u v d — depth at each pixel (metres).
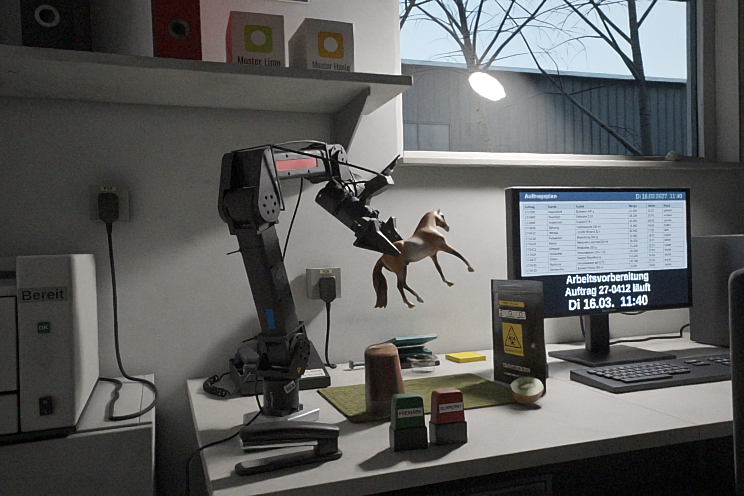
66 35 1.097
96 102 1.387
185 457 1.451
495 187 1.727
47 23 1.087
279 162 1.038
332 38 1.339
